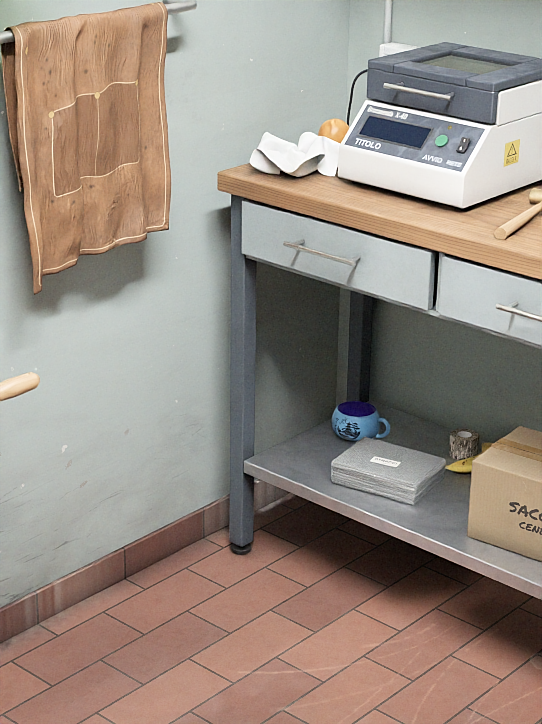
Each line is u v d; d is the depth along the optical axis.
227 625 3.155
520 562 2.936
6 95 2.668
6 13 2.679
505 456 2.975
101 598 3.245
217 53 3.105
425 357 3.521
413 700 2.925
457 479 3.253
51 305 2.949
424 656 3.062
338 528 3.539
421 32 3.271
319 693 2.941
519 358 3.341
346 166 2.998
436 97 2.858
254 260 3.167
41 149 2.721
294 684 2.967
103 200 2.854
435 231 2.762
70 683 2.960
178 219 3.152
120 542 3.292
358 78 3.421
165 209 2.980
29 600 3.111
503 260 2.679
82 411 3.094
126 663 3.024
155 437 3.284
